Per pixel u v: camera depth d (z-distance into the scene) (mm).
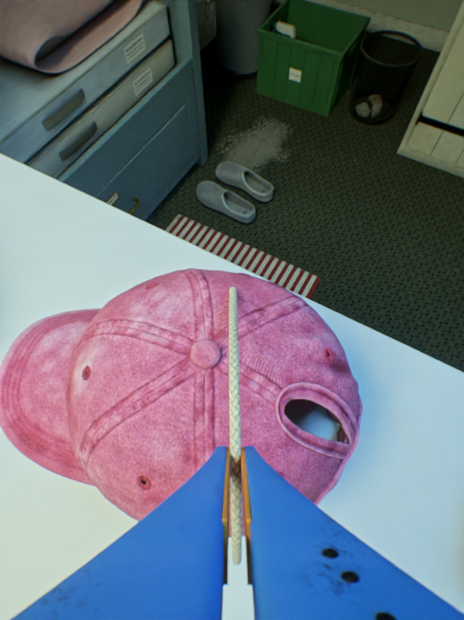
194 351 200
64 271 366
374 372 316
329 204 1571
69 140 1088
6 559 263
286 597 64
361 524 268
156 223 1547
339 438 286
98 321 240
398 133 1745
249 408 198
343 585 67
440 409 301
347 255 1459
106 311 243
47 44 983
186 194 1611
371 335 330
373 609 61
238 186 1597
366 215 1542
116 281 360
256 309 222
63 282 361
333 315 339
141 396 198
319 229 1516
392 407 303
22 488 283
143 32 1140
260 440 197
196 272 245
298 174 1647
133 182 1311
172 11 1206
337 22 1733
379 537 264
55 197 407
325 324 248
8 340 336
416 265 1433
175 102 1312
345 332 332
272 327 218
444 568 255
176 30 1251
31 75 1016
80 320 316
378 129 1760
